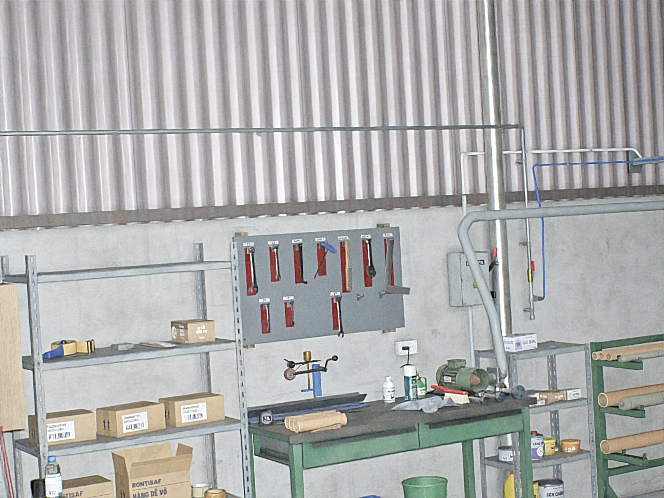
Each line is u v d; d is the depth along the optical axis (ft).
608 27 25.092
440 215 22.821
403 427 19.645
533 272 23.619
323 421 18.951
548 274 24.132
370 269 21.517
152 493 18.700
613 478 24.966
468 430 20.320
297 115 21.333
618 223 25.080
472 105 23.326
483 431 20.478
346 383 21.761
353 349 21.840
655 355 23.853
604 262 24.880
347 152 21.868
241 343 19.067
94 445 17.859
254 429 19.759
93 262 19.405
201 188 20.369
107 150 19.545
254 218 20.856
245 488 19.086
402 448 19.652
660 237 25.678
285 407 20.285
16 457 18.651
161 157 20.063
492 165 23.076
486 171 23.219
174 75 20.141
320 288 21.152
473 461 22.437
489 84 23.026
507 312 23.153
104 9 19.547
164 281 20.015
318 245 21.136
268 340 20.633
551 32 24.313
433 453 22.706
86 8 19.469
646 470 25.432
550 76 24.308
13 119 18.800
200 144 20.367
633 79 25.329
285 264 20.807
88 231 19.367
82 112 19.341
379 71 22.193
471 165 23.203
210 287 20.432
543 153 24.170
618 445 24.014
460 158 23.169
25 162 18.952
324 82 21.646
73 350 18.276
